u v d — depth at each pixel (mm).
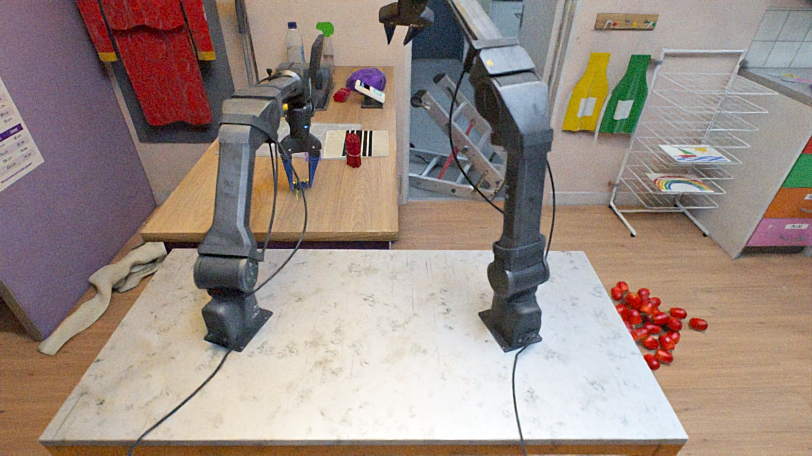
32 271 1797
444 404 638
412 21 832
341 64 2291
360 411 626
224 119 701
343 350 716
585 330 760
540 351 721
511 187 619
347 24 2178
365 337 739
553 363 701
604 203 2846
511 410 632
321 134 1532
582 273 886
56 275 1926
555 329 761
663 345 1850
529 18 2845
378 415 622
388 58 2280
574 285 855
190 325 754
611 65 2337
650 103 2469
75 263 2042
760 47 2297
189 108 2298
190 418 613
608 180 2761
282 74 946
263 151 1410
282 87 854
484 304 808
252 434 596
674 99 2460
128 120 2433
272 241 1066
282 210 1127
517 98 573
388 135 1540
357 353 711
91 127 2154
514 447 612
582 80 2347
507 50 602
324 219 1096
